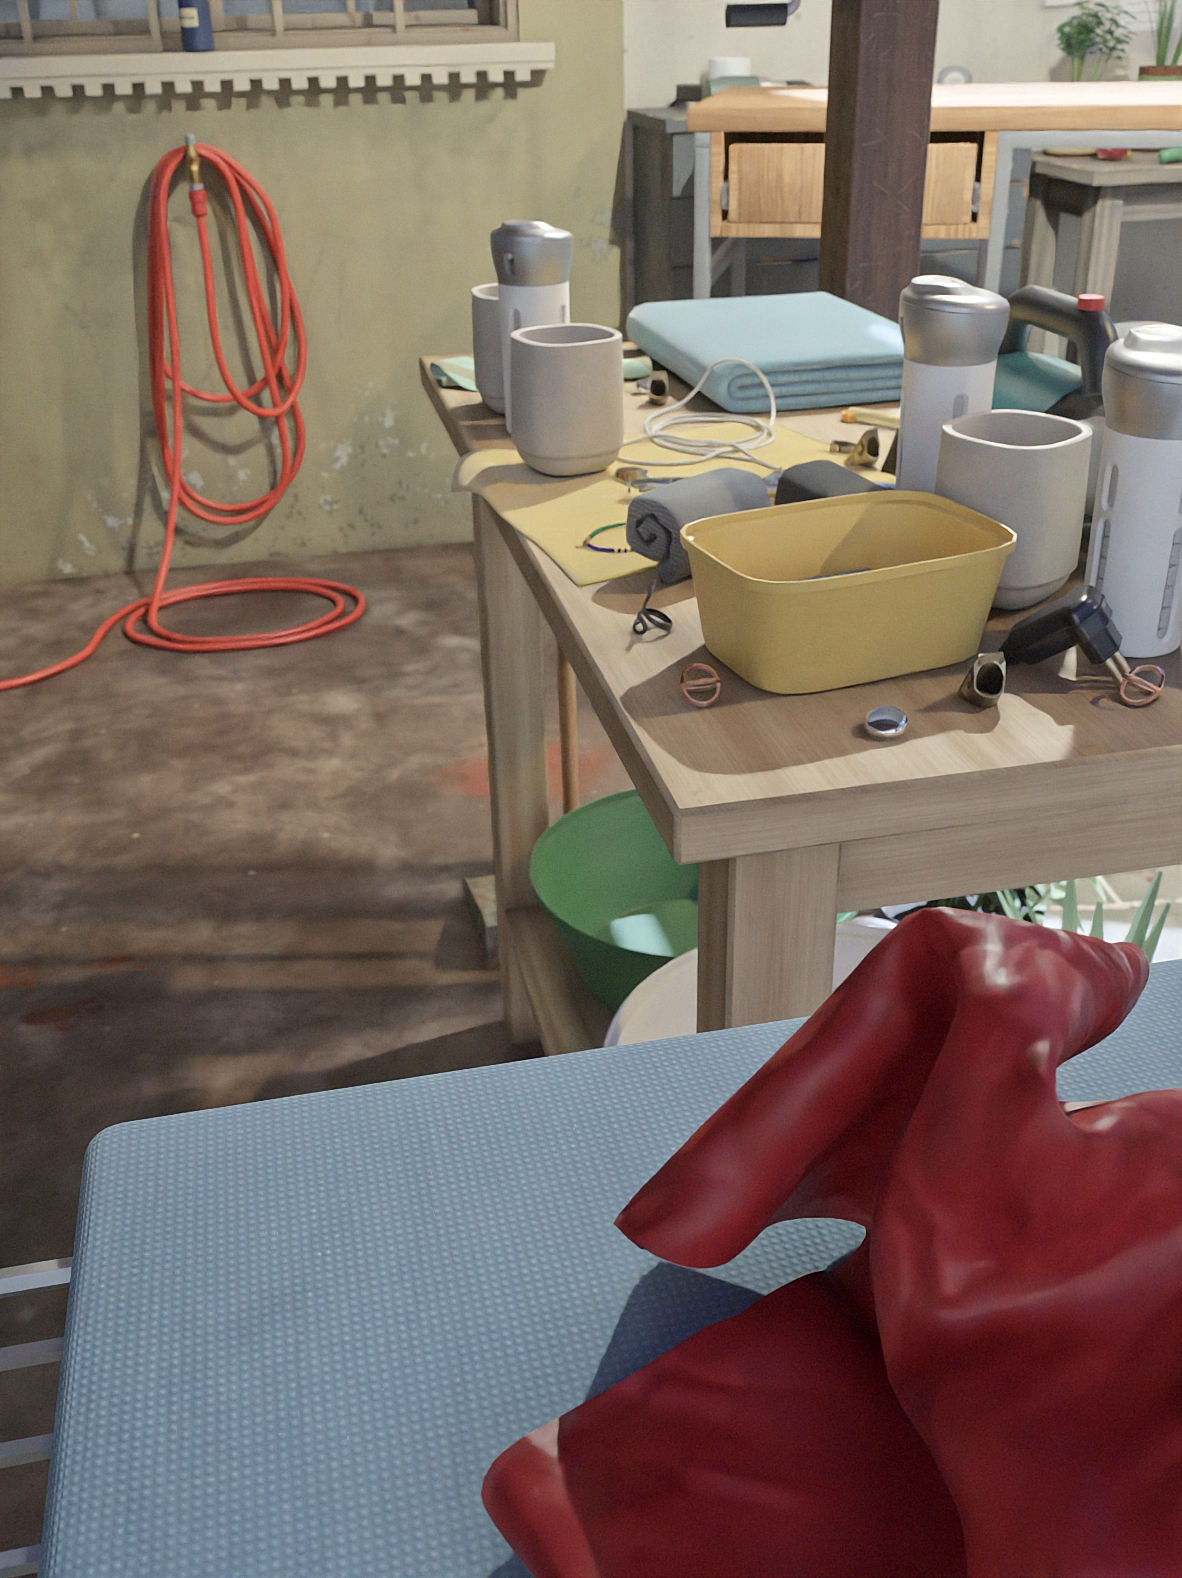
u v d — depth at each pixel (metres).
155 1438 0.348
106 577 3.378
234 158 3.063
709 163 2.332
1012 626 0.872
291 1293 0.386
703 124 2.307
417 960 2.025
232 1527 0.328
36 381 3.175
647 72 3.161
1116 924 2.068
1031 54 3.319
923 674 0.815
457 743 2.603
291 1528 0.327
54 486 3.282
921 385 0.936
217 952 2.051
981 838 0.805
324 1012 1.926
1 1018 1.928
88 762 2.566
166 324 3.180
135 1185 0.423
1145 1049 0.467
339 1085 1.797
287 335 3.198
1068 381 0.957
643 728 0.763
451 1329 0.374
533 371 1.104
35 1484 1.324
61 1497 0.337
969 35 3.271
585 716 2.688
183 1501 0.333
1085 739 0.742
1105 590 0.819
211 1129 0.443
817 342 1.355
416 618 3.122
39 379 3.175
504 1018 1.894
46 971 2.019
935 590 0.787
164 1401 0.357
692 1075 0.460
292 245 3.163
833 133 1.675
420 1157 0.430
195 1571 0.319
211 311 3.053
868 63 1.591
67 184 3.018
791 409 1.317
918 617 0.793
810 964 0.795
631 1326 0.374
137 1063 1.841
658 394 1.353
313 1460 0.342
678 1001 1.318
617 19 3.102
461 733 2.637
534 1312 0.379
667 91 3.187
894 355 1.314
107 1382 0.363
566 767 1.891
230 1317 0.379
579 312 3.360
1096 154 3.259
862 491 0.930
